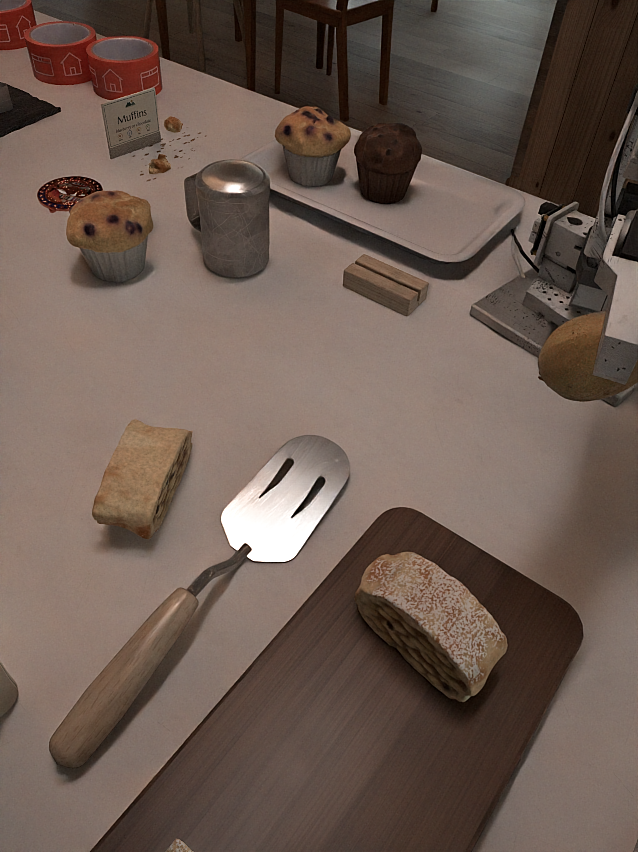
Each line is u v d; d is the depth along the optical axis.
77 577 0.463
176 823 0.353
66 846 0.360
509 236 0.765
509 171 3.014
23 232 0.727
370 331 0.646
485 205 0.797
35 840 0.361
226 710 0.392
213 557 0.478
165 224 0.749
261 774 0.371
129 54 0.980
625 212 0.543
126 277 0.676
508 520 0.510
